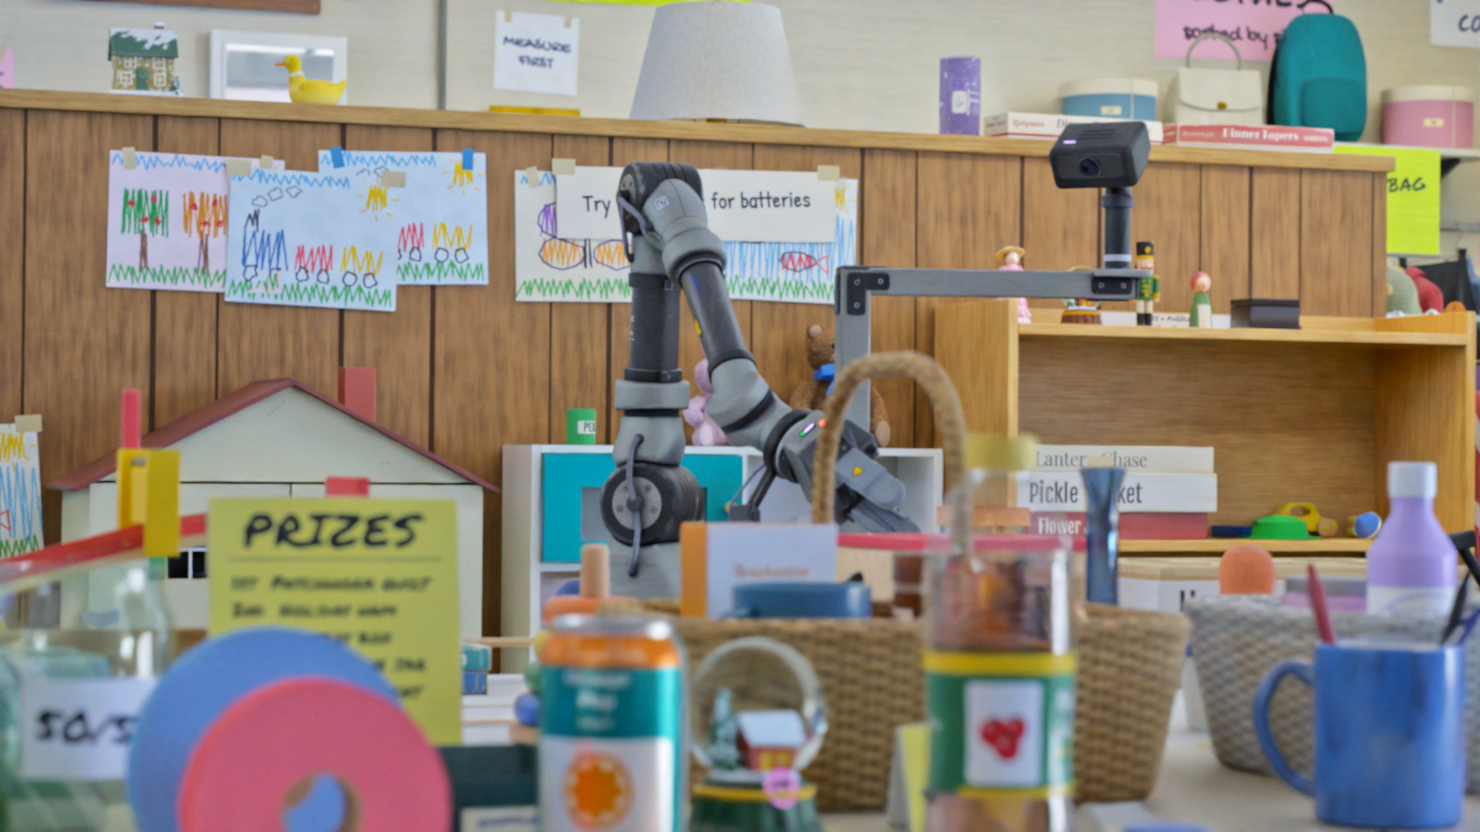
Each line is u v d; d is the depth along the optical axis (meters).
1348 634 1.816
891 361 1.802
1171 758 2.029
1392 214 6.171
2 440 4.836
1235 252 5.597
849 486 2.854
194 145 4.950
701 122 5.236
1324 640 1.682
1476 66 8.875
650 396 3.127
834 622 1.682
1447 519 5.459
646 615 1.747
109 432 4.899
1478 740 1.828
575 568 4.976
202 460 4.640
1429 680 1.641
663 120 5.214
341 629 1.654
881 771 1.700
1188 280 5.564
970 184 5.418
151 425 4.921
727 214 5.255
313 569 1.658
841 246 5.329
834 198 5.323
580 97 7.949
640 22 8.007
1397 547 1.872
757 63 5.397
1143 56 8.508
